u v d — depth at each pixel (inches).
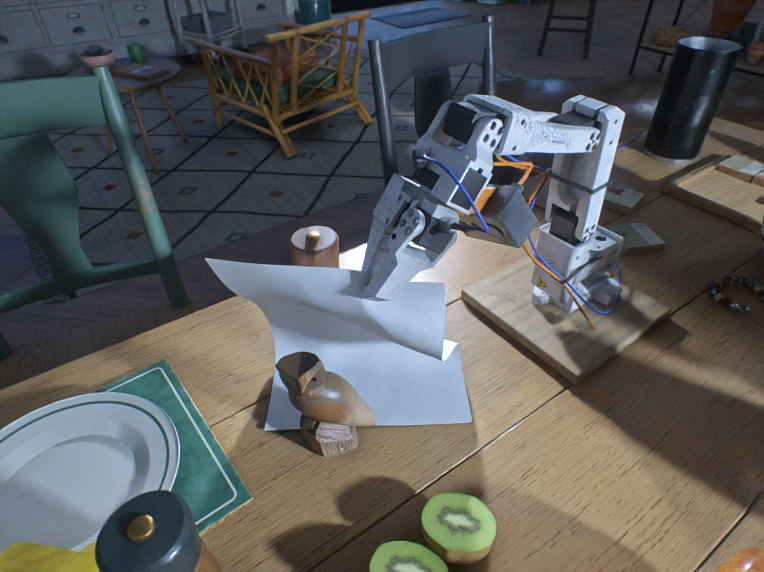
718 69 34.50
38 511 17.40
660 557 16.63
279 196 94.03
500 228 16.97
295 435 20.17
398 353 22.79
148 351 23.71
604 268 25.48
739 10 172.22
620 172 37.58
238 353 23.59
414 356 22.76
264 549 16.82
